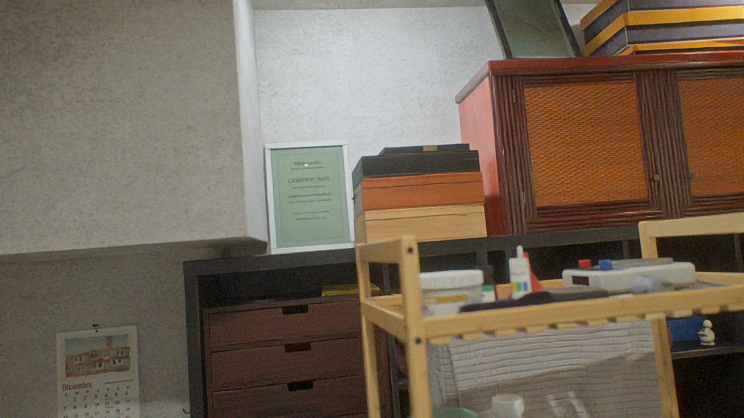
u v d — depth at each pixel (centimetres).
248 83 146.1
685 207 161.7
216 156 118.1
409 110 191.4
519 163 155.5
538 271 190.4
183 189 116.6
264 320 143.6
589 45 194.2
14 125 113.3
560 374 111.8
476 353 110.4
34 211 112.3
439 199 150.4
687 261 182.5
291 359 143.6
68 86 115.5
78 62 116.2
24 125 113.6
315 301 145.8
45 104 114.5
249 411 140.9
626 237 157.5
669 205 160.4
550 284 94.7
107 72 116.8
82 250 119.8
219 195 117.4
